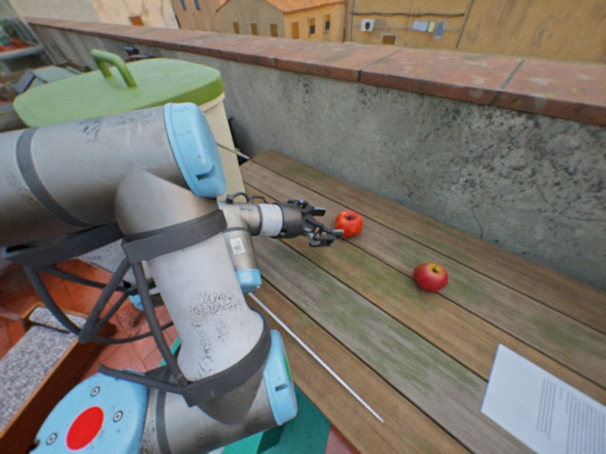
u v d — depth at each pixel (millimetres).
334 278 519
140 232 156
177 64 428
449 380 379
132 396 202
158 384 187
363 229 610
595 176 392
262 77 765
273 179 787
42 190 137
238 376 192
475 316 444
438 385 375
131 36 1194
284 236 442
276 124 861
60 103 315
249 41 880
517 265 511
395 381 382
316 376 394
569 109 364
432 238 576
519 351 400
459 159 516
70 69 1622
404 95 513
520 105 397
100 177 141
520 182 468
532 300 458
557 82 411
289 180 777
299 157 890
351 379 388
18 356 1030
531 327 425
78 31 1682
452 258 535
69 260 1548
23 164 133
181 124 147
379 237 589
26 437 871
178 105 156
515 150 443
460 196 567
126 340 265
